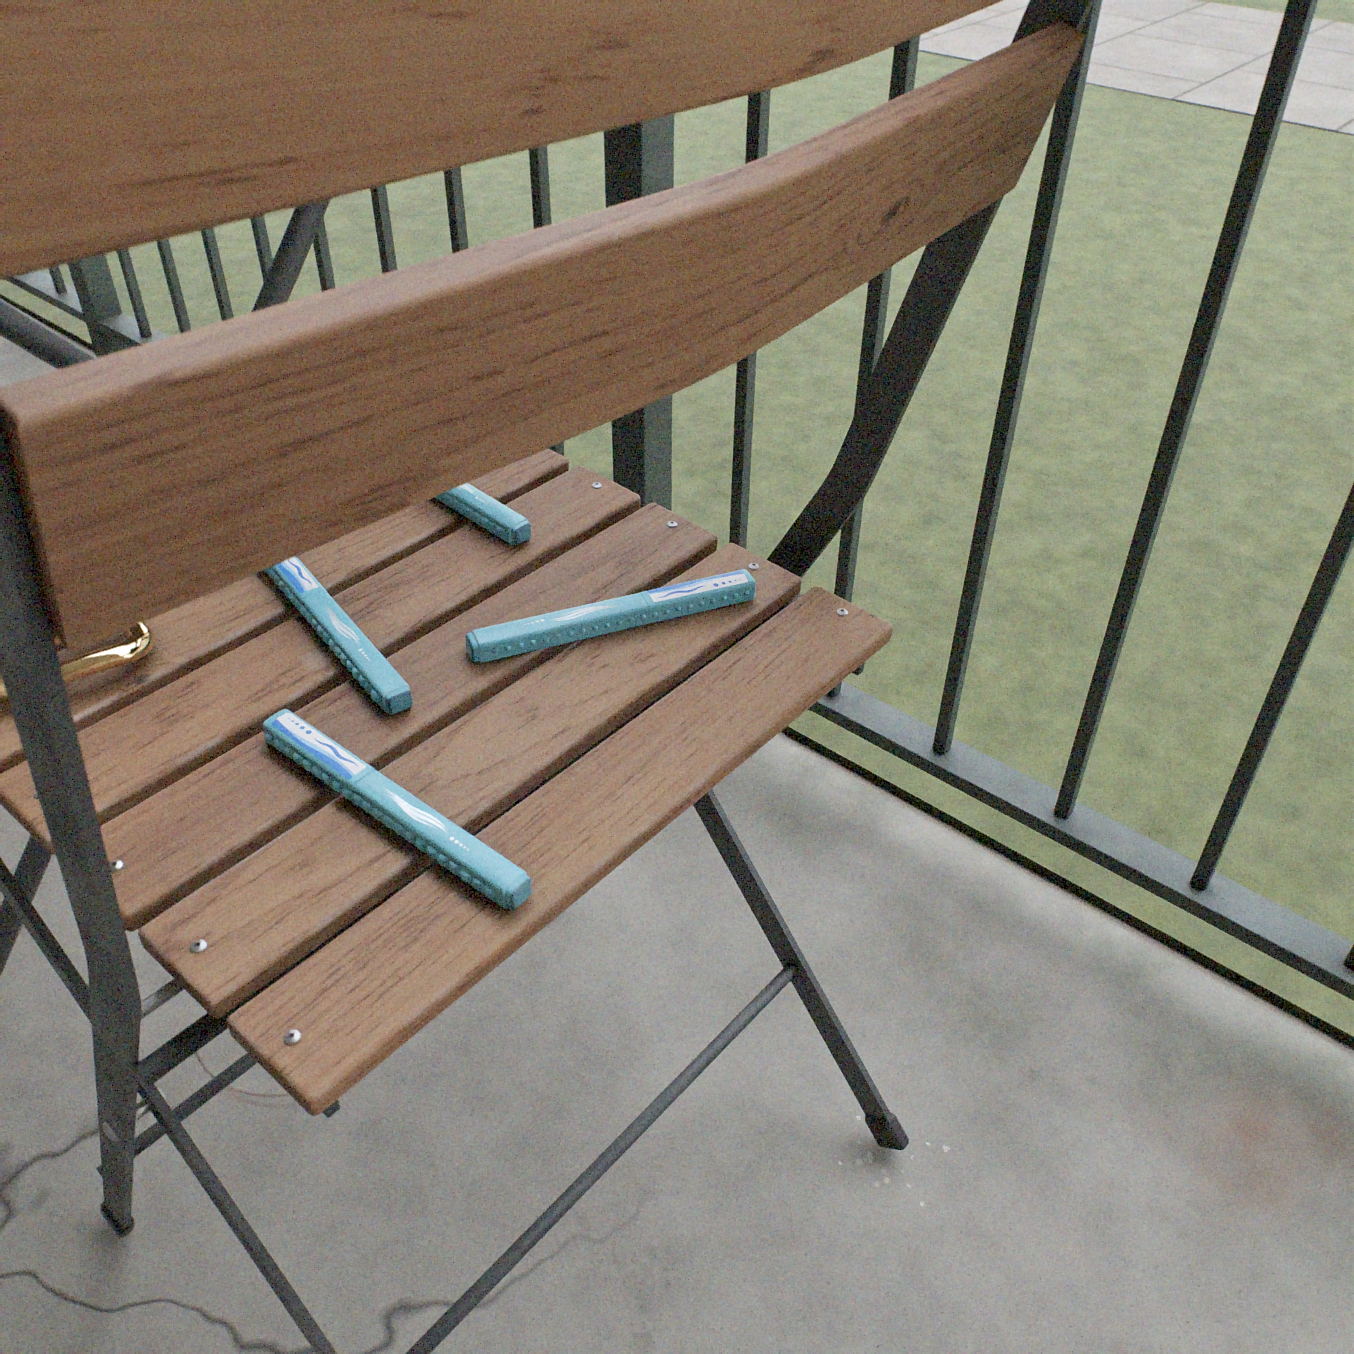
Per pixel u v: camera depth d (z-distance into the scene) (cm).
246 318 24.8
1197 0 401.0
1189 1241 84.6
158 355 23.6
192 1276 82.2
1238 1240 84.7
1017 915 106.6
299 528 28.9
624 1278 82.3
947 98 39.3
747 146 88.6
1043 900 107.9
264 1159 88.6
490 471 32.8
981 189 47.1
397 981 45.8
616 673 59.5
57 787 30.9
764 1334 79.7
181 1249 83.5
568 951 103.2
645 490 112.5
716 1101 92.5
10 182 18.7
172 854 50.0
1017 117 45.3
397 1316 80.3
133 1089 50.0
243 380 24.6
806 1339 79.4
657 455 111.6
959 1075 94.4
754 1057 95.5
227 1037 96.4
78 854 33.1
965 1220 85.6
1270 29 369.6
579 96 25.8
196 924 47.4
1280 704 82.1
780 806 116.5
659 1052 95.7
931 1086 93.7
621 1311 80.7
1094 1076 94.5
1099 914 108.3
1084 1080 94.2
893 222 41.7
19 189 18.8
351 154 22.7
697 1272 82.7
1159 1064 95.4
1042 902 107.8
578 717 57.1
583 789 53.6
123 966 37.7
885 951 103.5
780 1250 83.9
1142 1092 93.5
